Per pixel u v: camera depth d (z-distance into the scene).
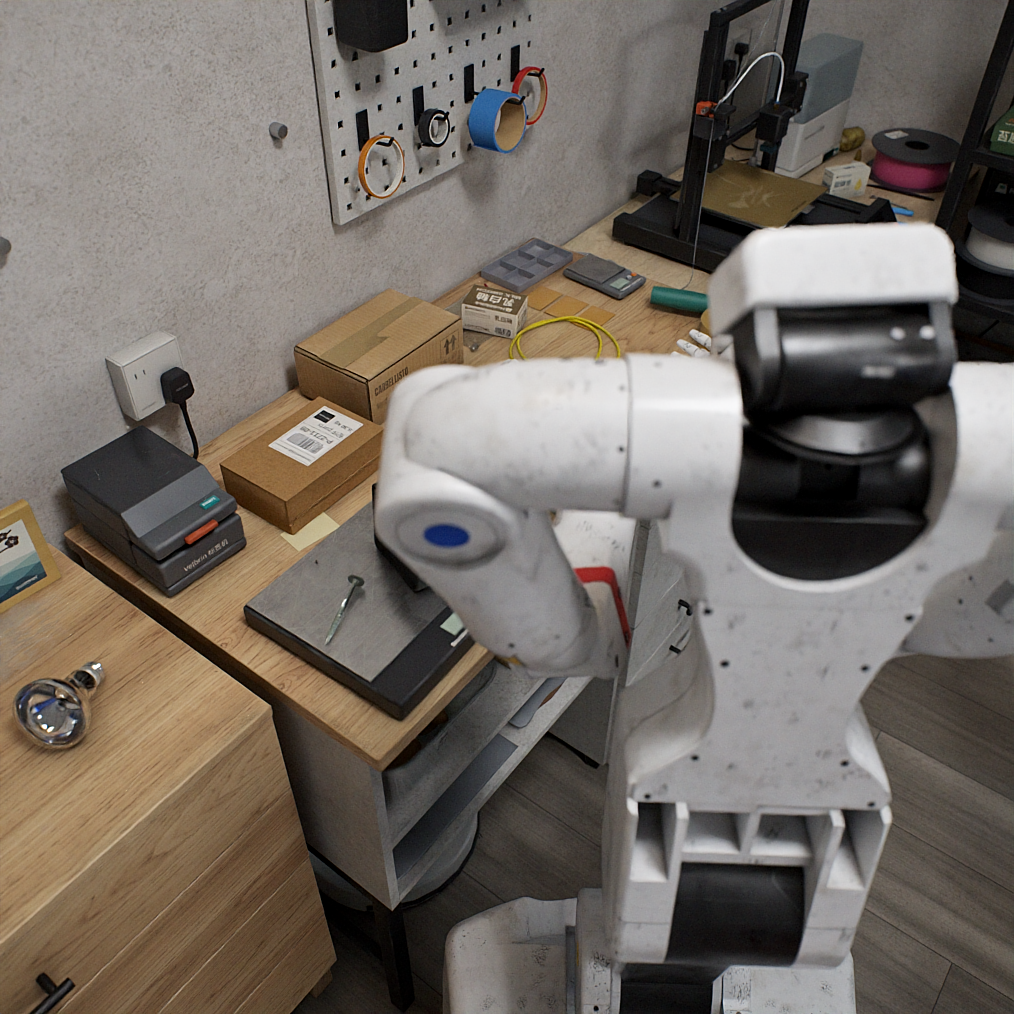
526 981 1.245
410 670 1.047
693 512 0.569
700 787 0.717
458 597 0.658
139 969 1.061
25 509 1.102
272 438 1.293
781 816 0.792
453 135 1.528
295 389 1.480
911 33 2.206
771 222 1.830
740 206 1.879
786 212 1.862
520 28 1.550
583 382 0.560
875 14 2.230
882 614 0.611
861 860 0.761
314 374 1.412
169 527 1.131
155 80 1.098
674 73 2.061
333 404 1.350
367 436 1.298
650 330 1.613
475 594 0.650
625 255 1.928
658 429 0.547
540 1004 1.224
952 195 1.952
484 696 1.376
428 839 1.353
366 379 1.352
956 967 1.632
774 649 0.632
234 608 1.152
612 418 0.551
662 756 0.709
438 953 1.641
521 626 0.679
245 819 1.108
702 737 0.687
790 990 1.240
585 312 1.650
